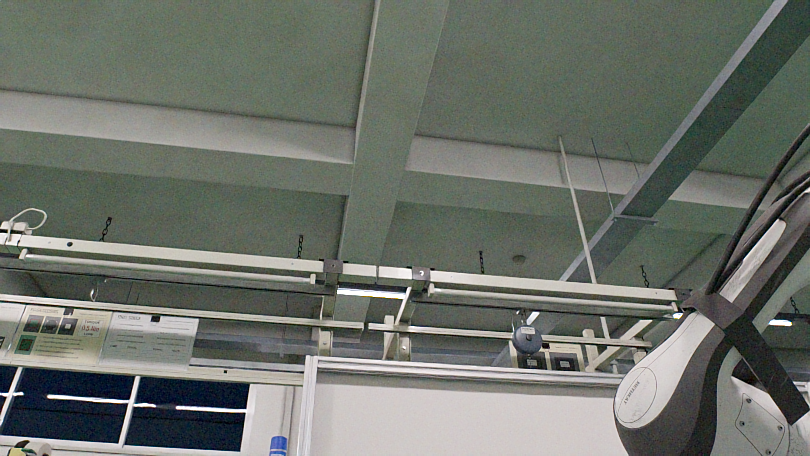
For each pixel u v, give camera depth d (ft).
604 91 10.338
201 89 10.256
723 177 12.176
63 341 6.148
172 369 6.187
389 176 10.816
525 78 10.095
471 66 9.876
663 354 1.457
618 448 4.591
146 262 5.845
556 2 8.828
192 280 6.049
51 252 5.682
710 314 1.372
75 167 10.546
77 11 8.861
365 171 10.693
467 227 13.913
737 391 1.383
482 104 10.608
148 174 10.736
